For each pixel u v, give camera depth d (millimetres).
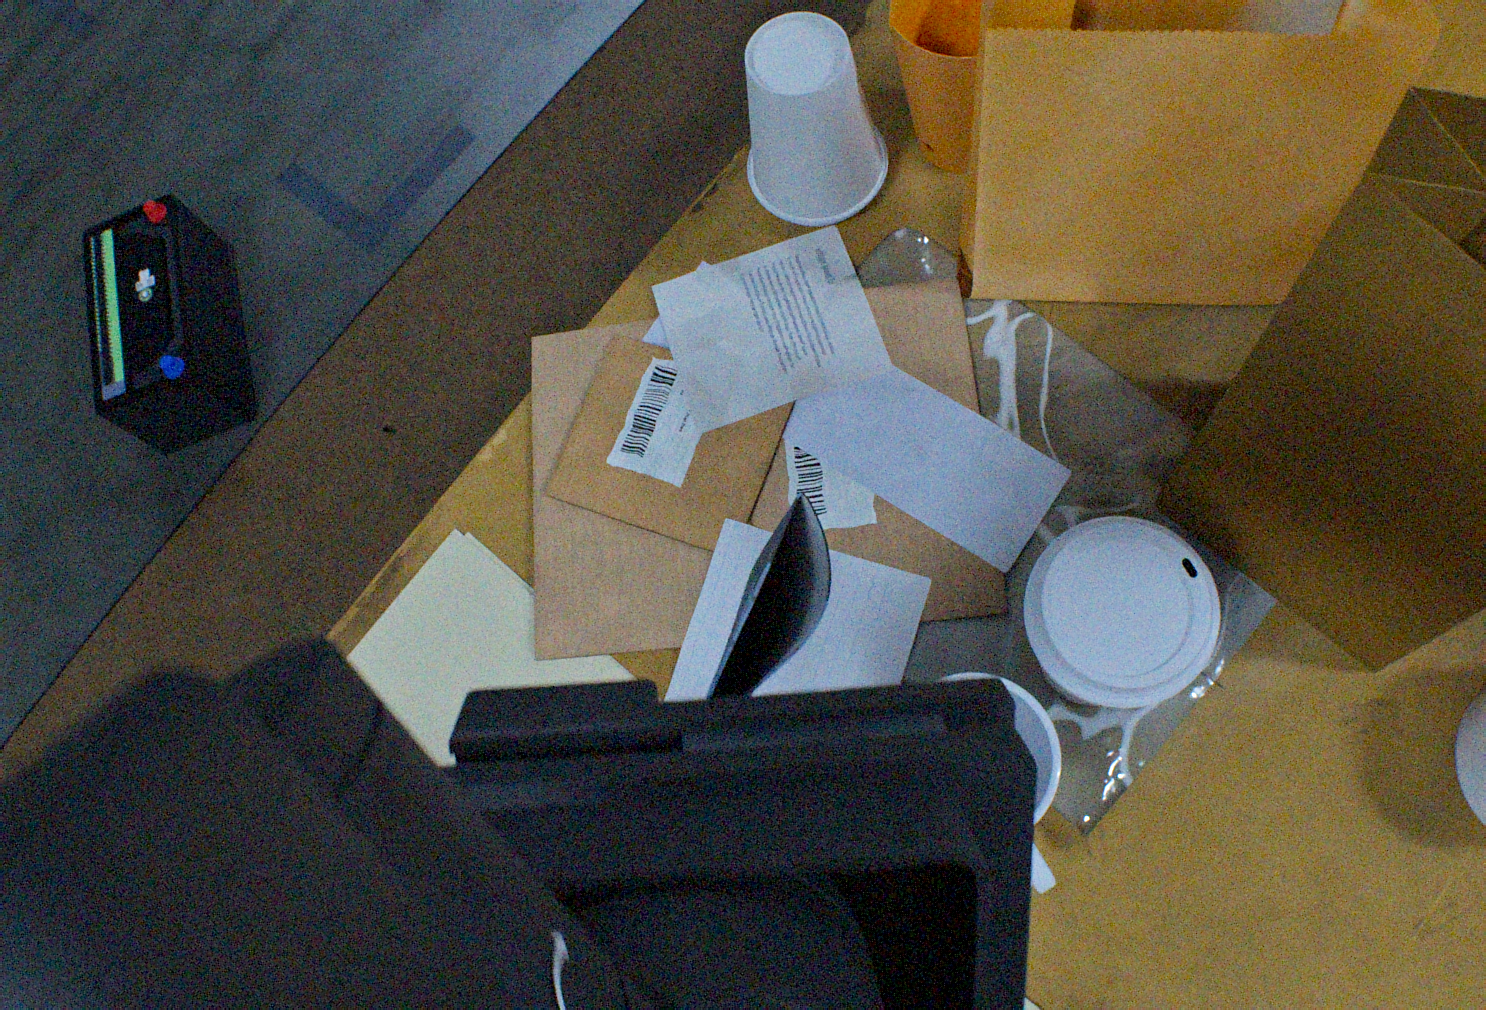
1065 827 627
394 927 61
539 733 177
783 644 315
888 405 713
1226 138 545
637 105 1887
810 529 305
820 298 742
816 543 303
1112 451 686
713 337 744
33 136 2127
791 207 743
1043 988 604
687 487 715
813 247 758
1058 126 554
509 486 744
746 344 739
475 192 1887
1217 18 536
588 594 707
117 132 2085
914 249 748
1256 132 538
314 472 1779
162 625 1744
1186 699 636
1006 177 600
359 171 1949
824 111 660
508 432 756
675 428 728
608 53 1931
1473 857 584
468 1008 62
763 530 700
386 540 1723
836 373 724
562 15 1980
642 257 1796
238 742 59
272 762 61
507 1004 68
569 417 746
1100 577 538
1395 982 573
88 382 1916
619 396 740
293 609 1714
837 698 182
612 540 717
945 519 685
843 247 755
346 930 56
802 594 314
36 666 1767
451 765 167
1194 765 625
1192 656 519
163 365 1657
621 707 183
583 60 1941
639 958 133
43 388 1931
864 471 703
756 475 710
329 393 1817
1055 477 685
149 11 2174
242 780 57
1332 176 564
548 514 728
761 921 143
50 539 1834
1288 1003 580
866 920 170
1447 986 567
